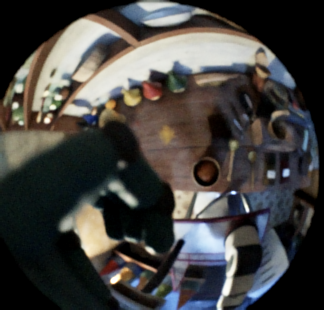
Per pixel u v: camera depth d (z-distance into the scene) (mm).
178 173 488
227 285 130
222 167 394
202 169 321
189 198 1298
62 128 660
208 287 675
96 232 958
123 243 1267
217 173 327
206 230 411
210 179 316
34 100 275
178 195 1365
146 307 90
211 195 1029
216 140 397
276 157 249
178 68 373
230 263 189
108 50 178
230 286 110
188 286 538
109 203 58
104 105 716
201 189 442
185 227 460
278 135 172
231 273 152
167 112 489
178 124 470
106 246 1036
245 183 344
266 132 208
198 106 415
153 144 537
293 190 479
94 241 909
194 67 346
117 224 55
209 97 383
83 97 530
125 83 493
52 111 402
